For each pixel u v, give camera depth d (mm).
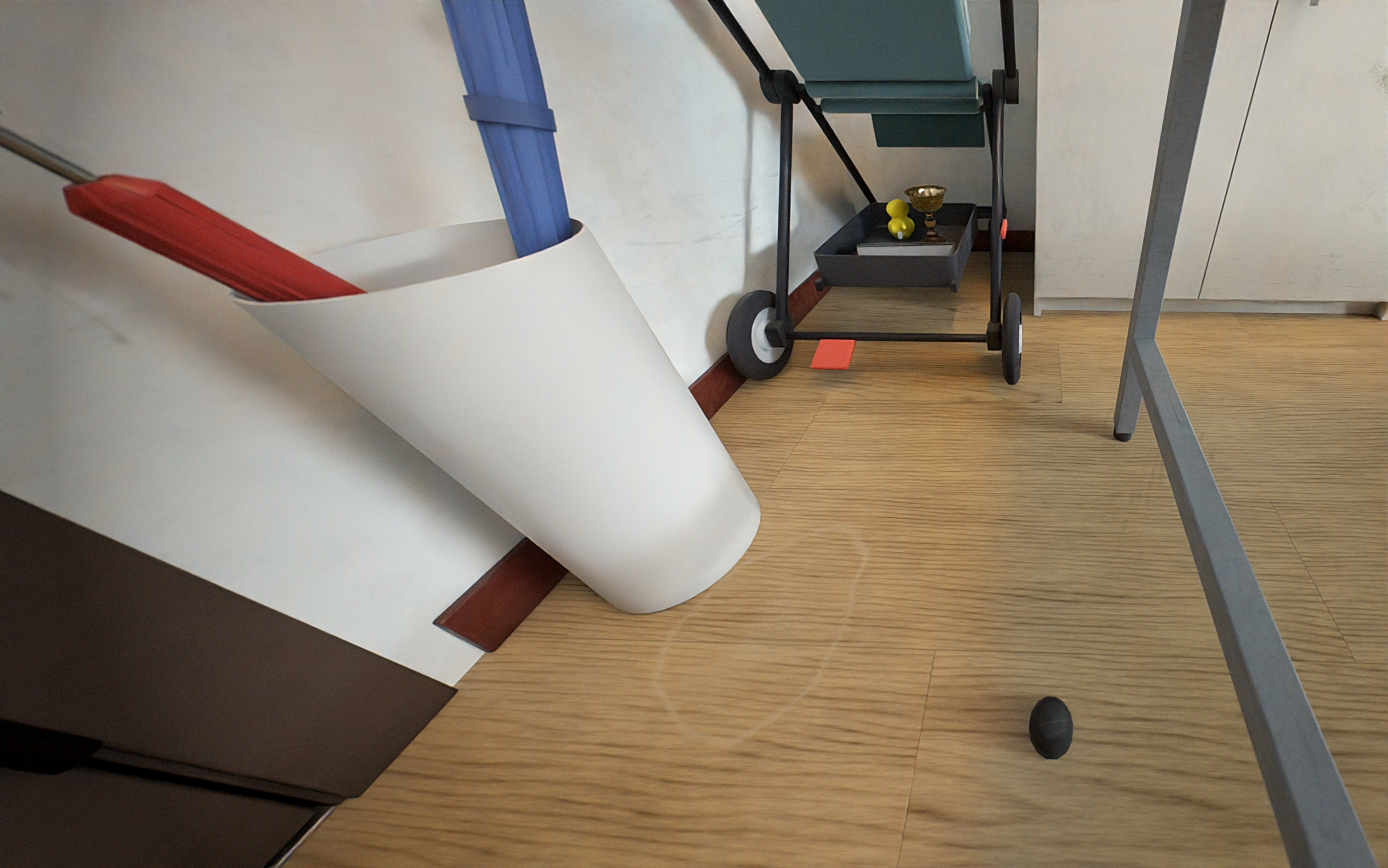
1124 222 878
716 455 487
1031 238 1362
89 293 256
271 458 318
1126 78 732
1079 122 773
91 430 257
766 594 493
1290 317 1030
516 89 319
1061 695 414
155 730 272
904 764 373
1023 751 380
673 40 663
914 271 782
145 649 269
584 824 344
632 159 598
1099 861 327
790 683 422
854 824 343
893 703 408
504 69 313
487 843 335
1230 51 706
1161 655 441
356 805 353
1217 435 703
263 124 313
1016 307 730
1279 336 958
